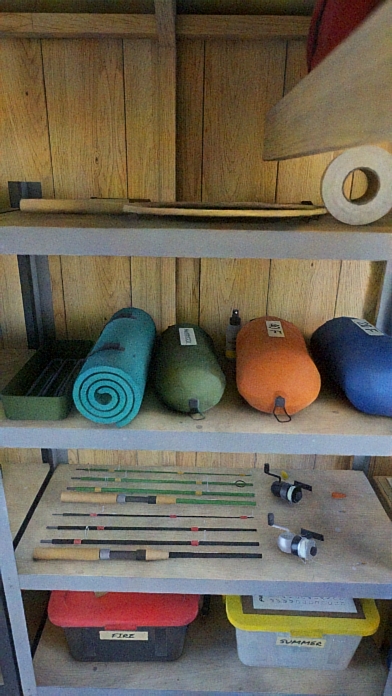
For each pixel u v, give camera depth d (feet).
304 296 4.312
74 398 2.963
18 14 3.409
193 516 4.105
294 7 3.433
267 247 2.567
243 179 3.946
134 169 3.933
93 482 4.555
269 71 3.648
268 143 3.448
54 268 4.260
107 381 2.918
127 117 3.788
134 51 3.616
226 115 3.768
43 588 3.550
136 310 4.079
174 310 4.223
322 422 3.147
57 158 3.913
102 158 3.906
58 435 3.042
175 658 4.179
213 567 3.589
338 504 4.300
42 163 3.930
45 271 4.103
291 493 4.195
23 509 4.176
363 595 3.513
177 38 3.553
